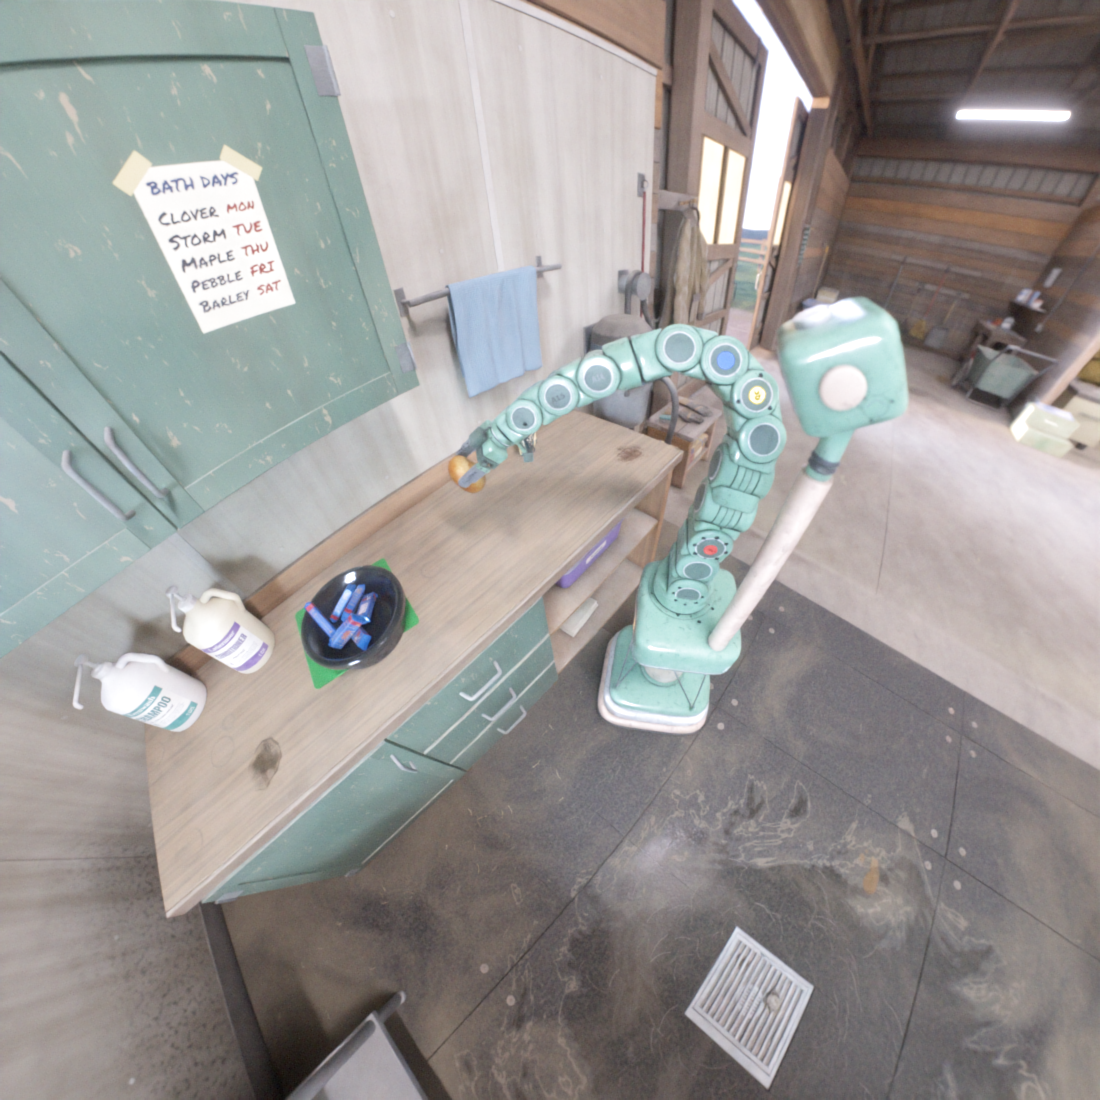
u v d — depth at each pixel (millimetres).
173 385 362
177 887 427
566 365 610
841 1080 501
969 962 602
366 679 768
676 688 1287
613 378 577
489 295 909
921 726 1174
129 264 261
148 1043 434
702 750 1315
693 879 981
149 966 571
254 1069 547
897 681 1340
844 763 1157
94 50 146
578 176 957
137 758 711
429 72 518
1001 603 1497
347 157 364
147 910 683
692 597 827
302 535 932
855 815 1012
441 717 880
